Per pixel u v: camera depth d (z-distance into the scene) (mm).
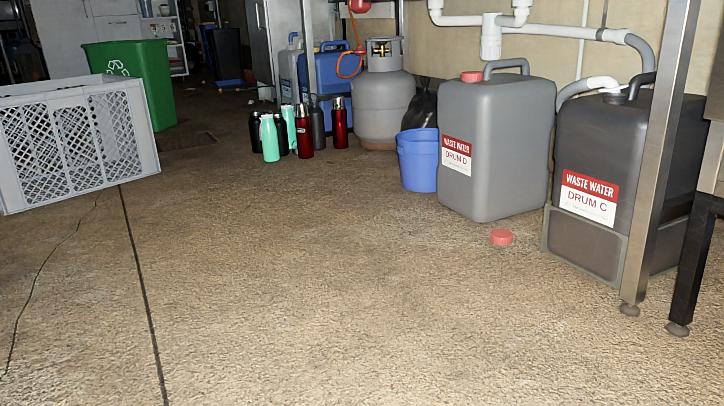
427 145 1695
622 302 1098
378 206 1680
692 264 925
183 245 1469
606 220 1130
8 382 948
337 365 949
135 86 2006
